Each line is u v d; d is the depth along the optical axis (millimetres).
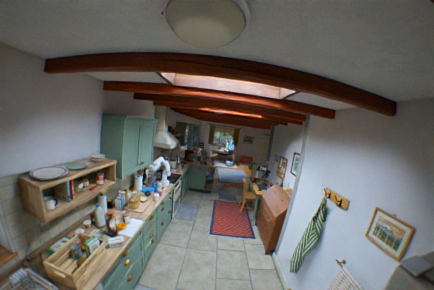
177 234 2586
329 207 1298
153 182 2511
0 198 503
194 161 4814
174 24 381
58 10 331
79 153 1223
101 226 1280
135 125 1735
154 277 1593
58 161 986
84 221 1192
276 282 1705
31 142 737
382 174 804
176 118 4463
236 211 3746
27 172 702
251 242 2606
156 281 1539
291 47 538
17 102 603
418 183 541
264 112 2074
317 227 1268
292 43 509
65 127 1034
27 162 710
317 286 1086
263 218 2791
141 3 368
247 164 9512
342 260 933
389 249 598
